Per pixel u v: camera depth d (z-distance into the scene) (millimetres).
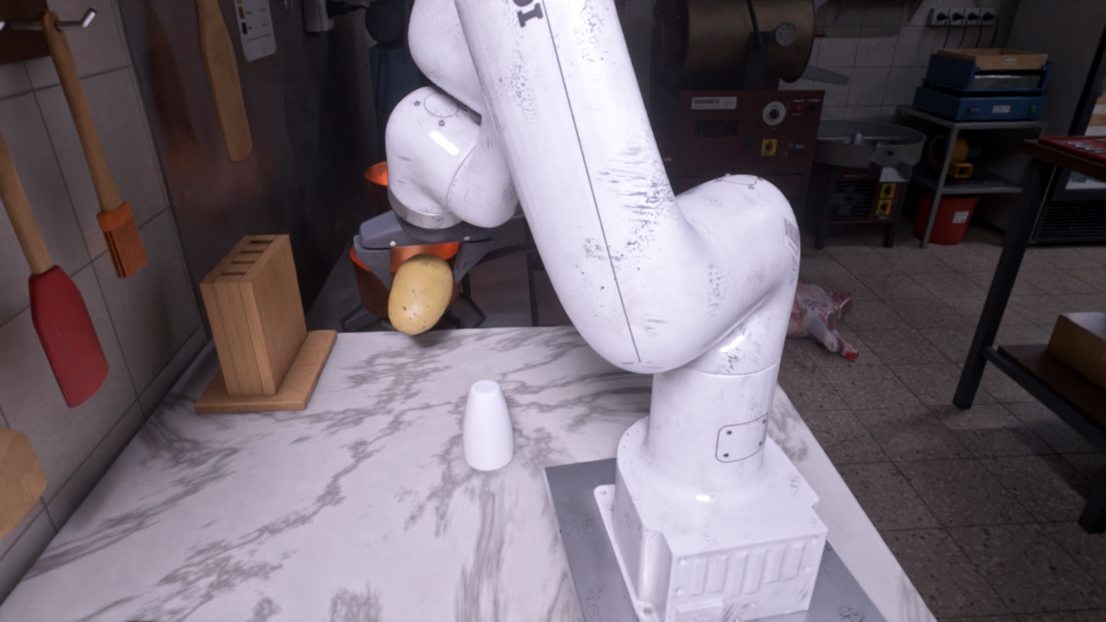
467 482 579
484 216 515
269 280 670
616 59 272
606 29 270
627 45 3370
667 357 309
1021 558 1593
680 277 291
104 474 591
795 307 2462
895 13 3377
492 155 471
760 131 2993
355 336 812
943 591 1510
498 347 786
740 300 326
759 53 2841
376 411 673
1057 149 1710
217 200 856
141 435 640
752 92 2913
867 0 3340
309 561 503
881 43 3438
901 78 3525
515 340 801
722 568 410
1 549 482
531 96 284
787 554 418
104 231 541
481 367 747
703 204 342
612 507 528
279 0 1115
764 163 3061
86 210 590
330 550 512
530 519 540
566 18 268
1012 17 3425
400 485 576
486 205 504
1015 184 3275
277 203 1076
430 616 459
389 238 610
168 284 727
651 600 445
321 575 491
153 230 700
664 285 290
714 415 409
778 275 361
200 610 465
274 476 587
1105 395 1753
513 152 306
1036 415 2101
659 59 3135
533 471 592
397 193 552
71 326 483
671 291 291
